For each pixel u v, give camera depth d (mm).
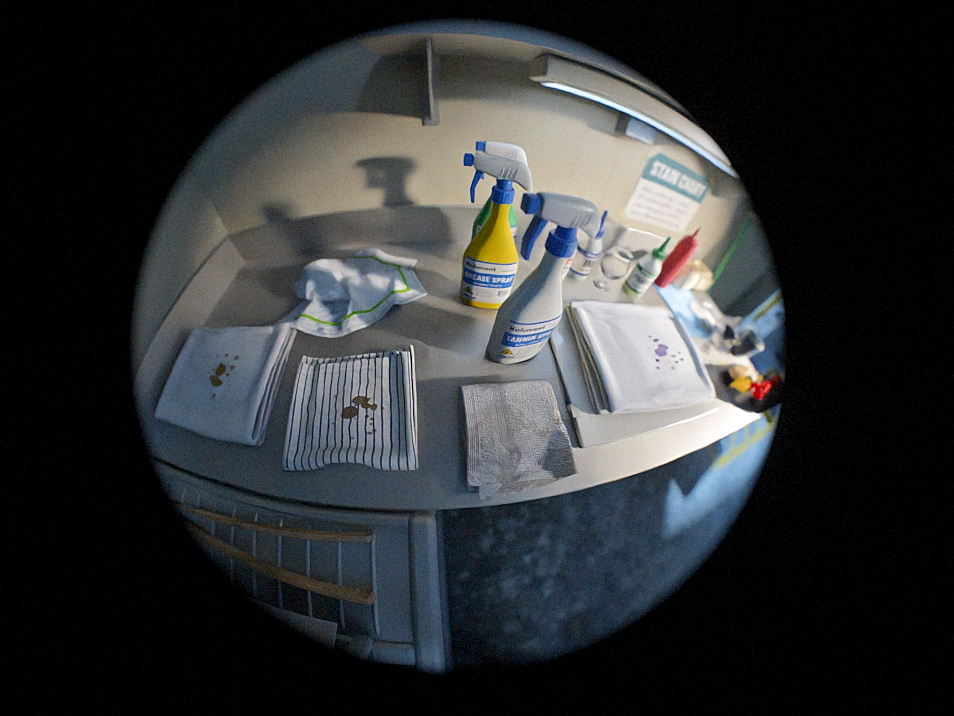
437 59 237
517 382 336
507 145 300
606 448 302
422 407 331
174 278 307
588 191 472
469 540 858
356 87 264
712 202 419
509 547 840
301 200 445
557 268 227
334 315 416
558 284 246
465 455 292
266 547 190
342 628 147
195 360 304
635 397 297
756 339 365
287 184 402
